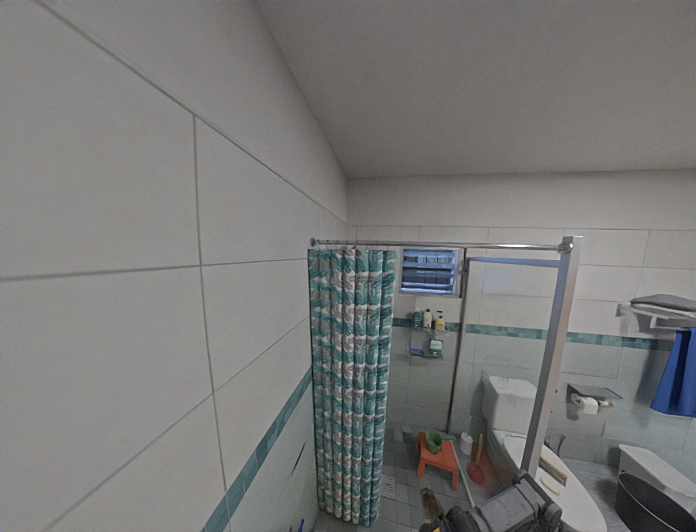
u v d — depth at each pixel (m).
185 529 0.282
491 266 1.320
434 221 1.396
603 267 1.162
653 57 0.471
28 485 0.147
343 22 0.442
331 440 0.872
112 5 0.191
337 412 0.824
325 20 0.438
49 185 0.153
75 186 0.167
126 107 0.198
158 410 0.245
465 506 1.048
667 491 0.970
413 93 0.653
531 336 1.309
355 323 0.747
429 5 0.402
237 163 0.368
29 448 0.147
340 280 0.726
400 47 0.498
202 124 0.289
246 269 0.414
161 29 0.237
